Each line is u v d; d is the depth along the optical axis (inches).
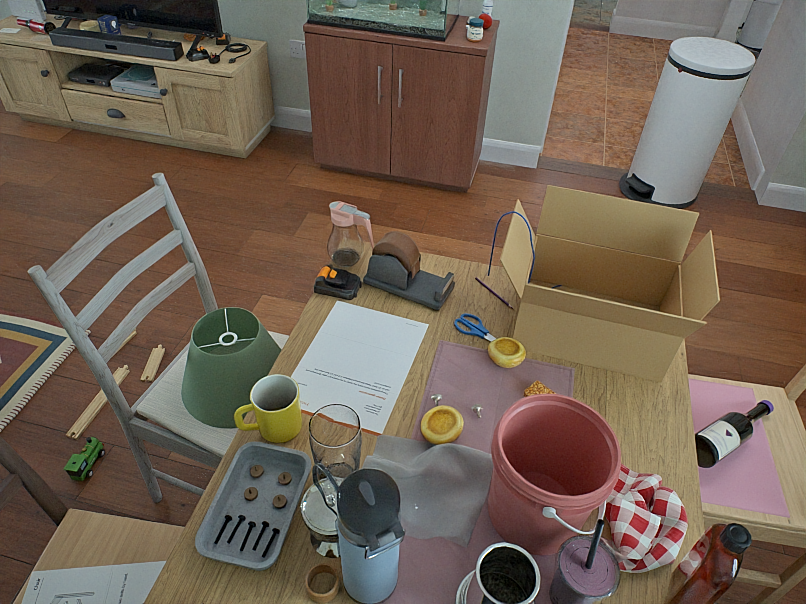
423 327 50.40
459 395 45.41
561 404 36.06
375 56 102.47
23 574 63.44
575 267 52.57
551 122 139.96
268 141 129.37
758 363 88.31
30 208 109.40
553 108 145.14
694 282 45.53
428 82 103.18
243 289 95.92
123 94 119.72
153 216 108.89
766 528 51.91
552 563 36.52
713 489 53.44
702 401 60.45
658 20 177.85
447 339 49.56
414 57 100.90
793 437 57.73
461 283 54.57
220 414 55.85
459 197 116.57
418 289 52.52
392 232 51.81
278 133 132.01
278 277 98.25
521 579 34.38
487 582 35.12
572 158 128.56
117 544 47.63
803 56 111.25
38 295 93.39
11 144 124.99
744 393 61.37
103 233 52.23
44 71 118.63
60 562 46.49
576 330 45.94
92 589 45.11
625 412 44.86
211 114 117.12
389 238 51.09
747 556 67.46
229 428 56.53
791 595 64.55
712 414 59.34
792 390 61.08
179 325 89.85
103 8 117.44
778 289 100.28
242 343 64.20
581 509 32.19
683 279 47.71
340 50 103.31
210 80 111.79
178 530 48.61
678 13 175.35
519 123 120.19
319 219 109.91
